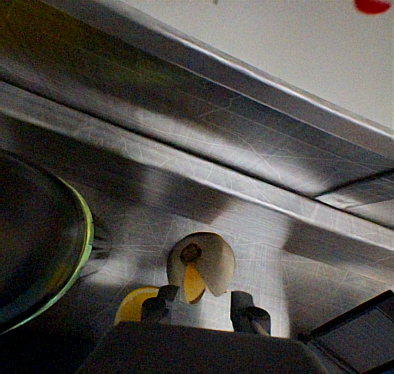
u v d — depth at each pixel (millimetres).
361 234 129
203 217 181
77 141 104
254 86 53
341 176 101
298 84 52
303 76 50
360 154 84
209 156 117
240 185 117
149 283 175
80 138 102
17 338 130
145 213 195
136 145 108
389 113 54
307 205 125
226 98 75
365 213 131
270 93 54
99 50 71
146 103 90
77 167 144
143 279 175
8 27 74
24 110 98
